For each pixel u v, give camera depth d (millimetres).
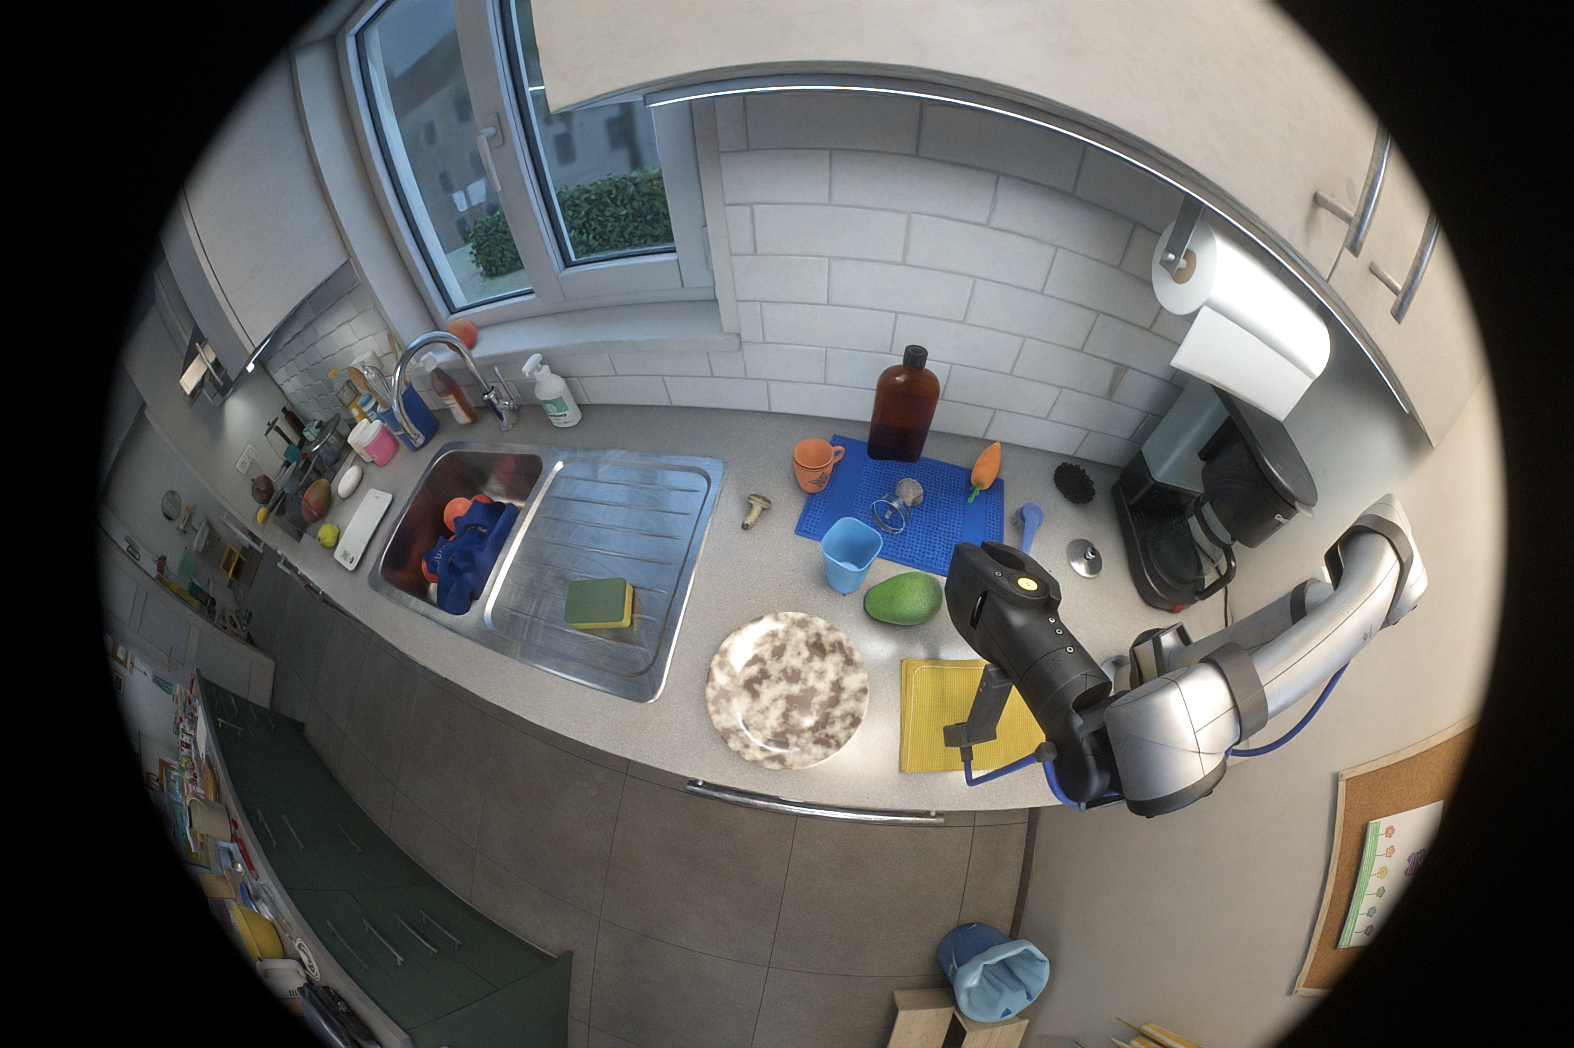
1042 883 790
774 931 862
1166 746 124
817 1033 602
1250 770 316
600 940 782
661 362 665
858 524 496
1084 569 547
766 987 729
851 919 883
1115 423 586
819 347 603
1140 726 139
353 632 1327
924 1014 549
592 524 617
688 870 977
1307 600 135
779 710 461
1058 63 67
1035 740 417
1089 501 612
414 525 667
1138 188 261
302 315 458
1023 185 323
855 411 706
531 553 592
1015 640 290
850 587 519
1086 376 529
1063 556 569
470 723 1184
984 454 629
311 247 255
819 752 425
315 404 840
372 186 320
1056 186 309
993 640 317
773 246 464
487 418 786
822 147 339
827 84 134
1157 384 489
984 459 619
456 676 465
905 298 503
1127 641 485
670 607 540
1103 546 576
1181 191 232
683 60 94
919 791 406
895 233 424
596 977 680
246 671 751
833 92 275
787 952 815
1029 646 275
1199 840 356
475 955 447
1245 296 161
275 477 803
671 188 466
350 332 560
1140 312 403
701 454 688
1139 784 131
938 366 590
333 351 608
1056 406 596
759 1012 662
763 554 583
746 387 695
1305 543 313
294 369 648
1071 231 351
